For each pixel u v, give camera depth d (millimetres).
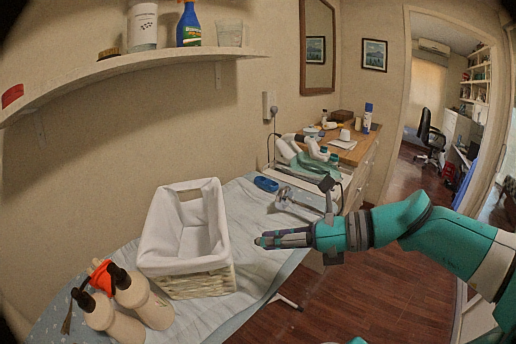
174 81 503
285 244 252
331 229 234
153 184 565
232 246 448
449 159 2364
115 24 270
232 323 281
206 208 457
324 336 844
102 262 277
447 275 959
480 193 923
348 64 1430
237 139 811
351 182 866
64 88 189
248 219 533
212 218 395
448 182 2141
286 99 992
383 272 1187
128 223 516
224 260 257
